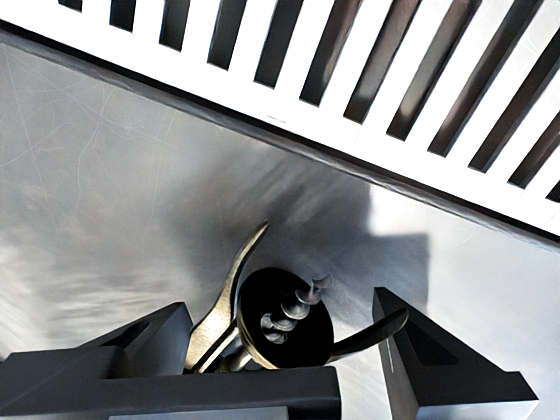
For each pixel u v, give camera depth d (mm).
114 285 141
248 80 70
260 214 120
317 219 119
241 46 67
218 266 132
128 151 113
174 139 110
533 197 77
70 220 127
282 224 121
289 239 124
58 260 137
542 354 141
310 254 127
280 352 111
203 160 112
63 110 108
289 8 78
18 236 132
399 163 75
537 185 76
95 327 153
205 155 111
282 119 73
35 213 127
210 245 128
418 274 127
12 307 151
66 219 127
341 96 70
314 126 73
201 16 65
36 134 112
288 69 68
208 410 66
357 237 122
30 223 129
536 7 62
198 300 141
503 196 78
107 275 138
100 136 111
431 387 86
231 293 109
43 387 72
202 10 64
